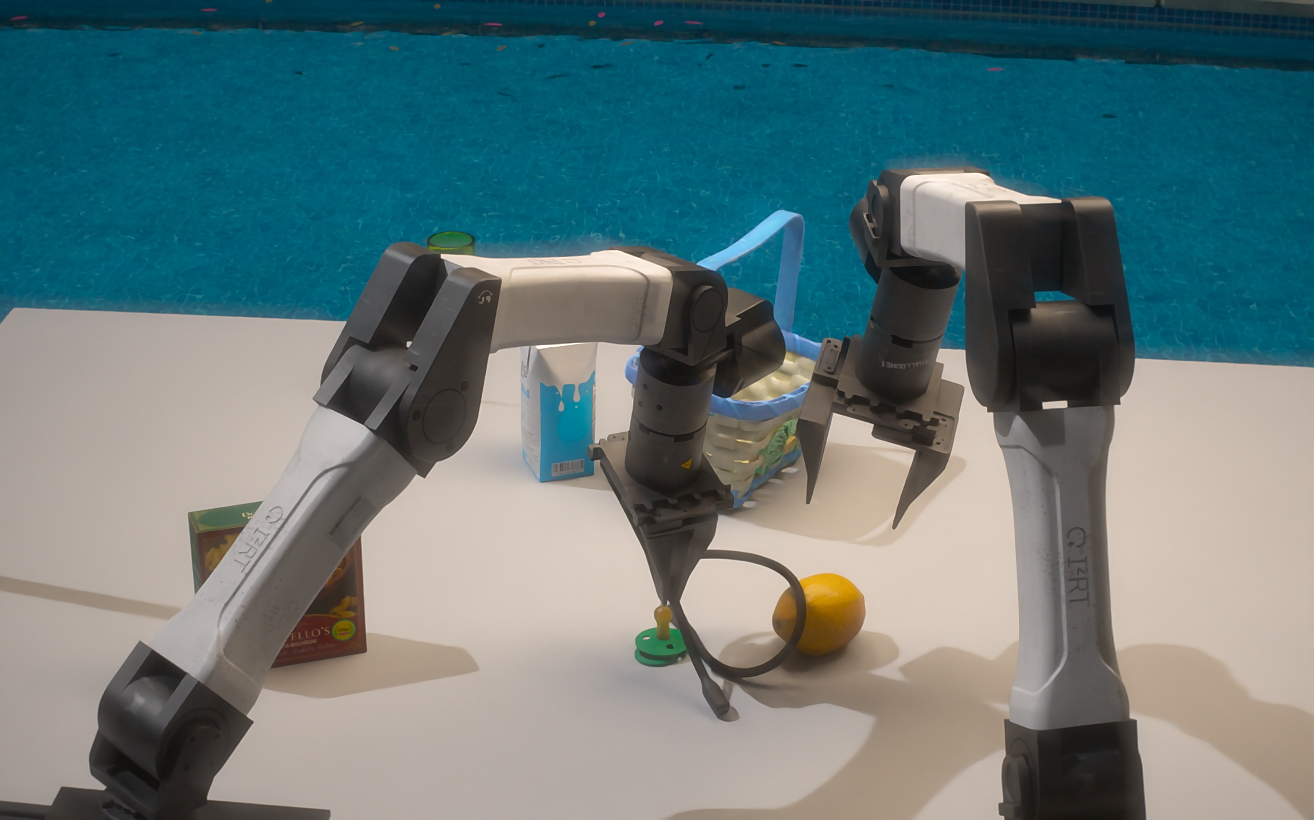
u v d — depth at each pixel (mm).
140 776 1417
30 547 1928
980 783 1630
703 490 1707
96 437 2132
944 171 1583
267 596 1407
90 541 1941
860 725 1701
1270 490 2071
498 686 1744
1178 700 1735
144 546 1936
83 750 1643
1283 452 2146
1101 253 1364
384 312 1461
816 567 1927
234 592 1404
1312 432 2189
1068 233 1383
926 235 1527
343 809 1587
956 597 1882
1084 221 1368
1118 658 1793
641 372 1651
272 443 2128
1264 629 1836
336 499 1424
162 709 1373
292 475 1435
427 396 1426
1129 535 1987
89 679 1734
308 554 1422
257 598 1402
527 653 1790
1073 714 1347
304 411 2194
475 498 2033
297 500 1421
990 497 2051
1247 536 1987
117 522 1975
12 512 1987
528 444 2063
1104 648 1353
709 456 1985
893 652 1800
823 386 1711
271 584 1406
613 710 1716
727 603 1868
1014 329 1344
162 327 2379
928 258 1539
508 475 2076
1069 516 1348
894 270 1622
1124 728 1349
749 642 1812
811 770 1645
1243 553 1957
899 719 1709
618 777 1633
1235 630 1834
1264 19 5558
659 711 1716
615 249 1620
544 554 1940
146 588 1869
